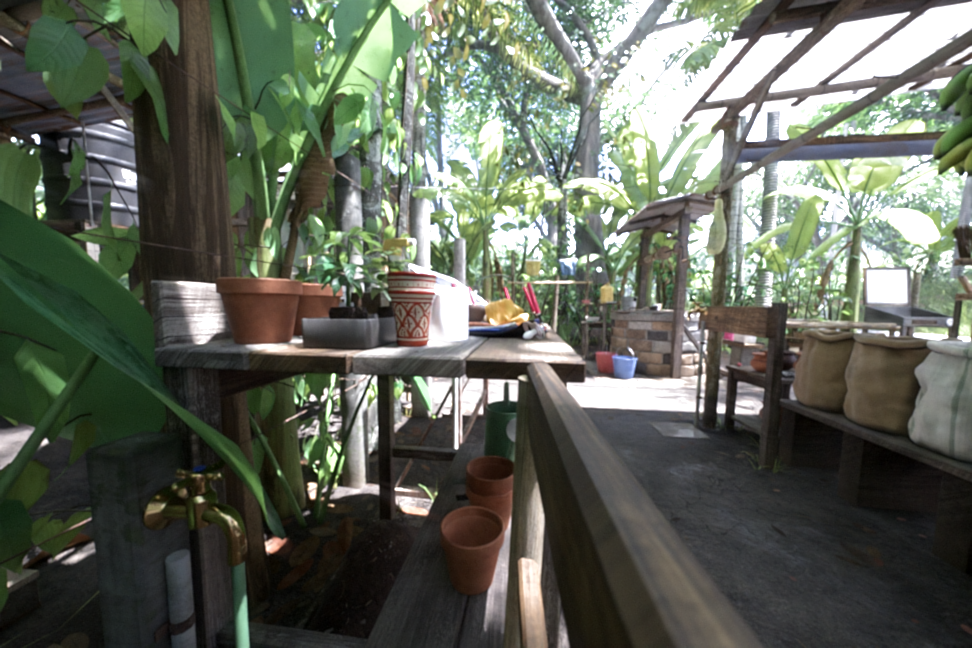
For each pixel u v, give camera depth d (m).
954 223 16.446
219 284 0.521
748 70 1.915
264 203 1.153
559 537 0.142
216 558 0.555
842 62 1.910
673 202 3.698
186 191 0.762
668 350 3.949
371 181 1.627
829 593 0.993
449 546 0.590
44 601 0.944
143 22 0.608
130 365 0.416
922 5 1.534
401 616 0.564
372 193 1.717
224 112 0.802
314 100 1.113
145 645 0.442
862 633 0.872
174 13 0.658
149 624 0.443
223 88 0.950
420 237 2.388
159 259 0.756
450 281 2.080
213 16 0.846
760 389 3.424
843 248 5.756
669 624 0.061
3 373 0.574
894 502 1.405
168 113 0.735
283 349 0.490
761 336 1.712
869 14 1.575
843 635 0.866
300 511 1.253
